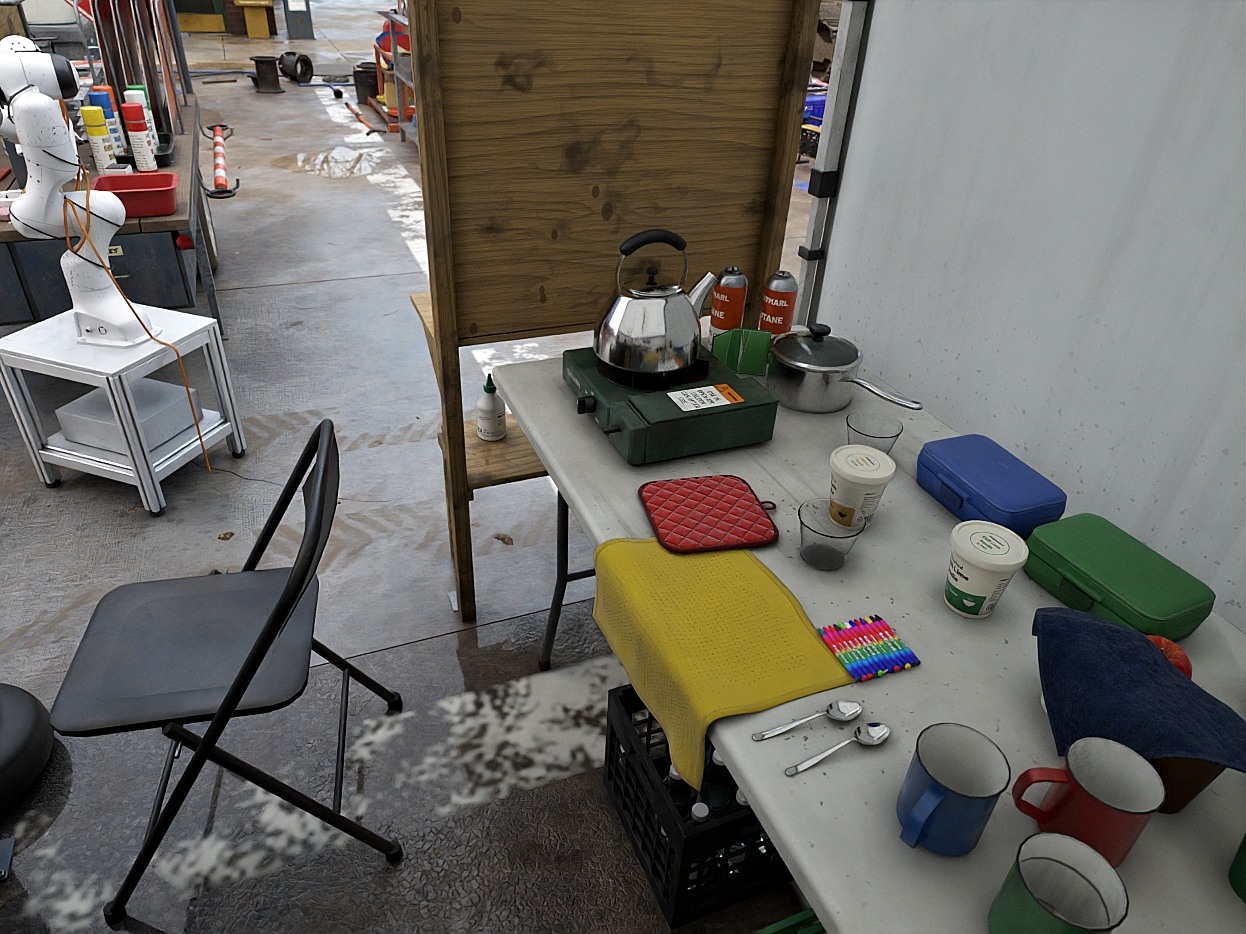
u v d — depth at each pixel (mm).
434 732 1816
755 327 1989
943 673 1028
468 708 1875
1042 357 1473
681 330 1428
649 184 1730
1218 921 778
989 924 757
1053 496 1243
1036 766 917
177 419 2498
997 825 853
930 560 1217
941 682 1016
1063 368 1438
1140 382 1314
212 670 1369
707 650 1038
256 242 4455
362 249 4439
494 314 1747
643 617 1086
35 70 1991
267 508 2471
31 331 2333
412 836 1608
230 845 1575
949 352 1682
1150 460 1320
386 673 1952
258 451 2730
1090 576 1095
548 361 1717
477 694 1911
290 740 1781
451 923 1471
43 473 2470
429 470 2682
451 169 1559
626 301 1422
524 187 1630
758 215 1871
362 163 5989
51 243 2539
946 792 775
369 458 2725
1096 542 1149
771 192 1828
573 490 1329
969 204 1570
